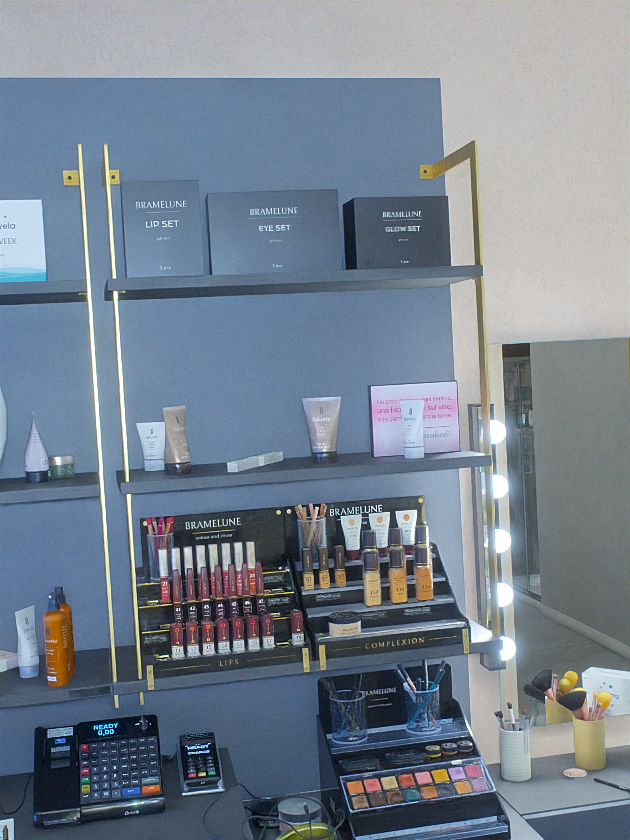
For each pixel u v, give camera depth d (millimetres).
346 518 2331
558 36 2466
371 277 2089
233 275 2033
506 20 2438
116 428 2275
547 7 2457
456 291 2441
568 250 2494
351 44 2366
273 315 2335
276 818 2102
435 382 2248
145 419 2287
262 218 2147
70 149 2231
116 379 2271
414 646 2142
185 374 2301
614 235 2516
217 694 2345
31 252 2039
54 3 2231
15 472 2236
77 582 2272
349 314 2370
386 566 2321
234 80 2295
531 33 2452
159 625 2140
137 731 2212
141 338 2278
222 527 2312
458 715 2357
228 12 2306
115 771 2129
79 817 2058
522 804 2270
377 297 2382
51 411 2246
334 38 2357
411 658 2140
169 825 2067
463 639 2160
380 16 2376
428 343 2411
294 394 2352
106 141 2245
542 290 2484
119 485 2067
